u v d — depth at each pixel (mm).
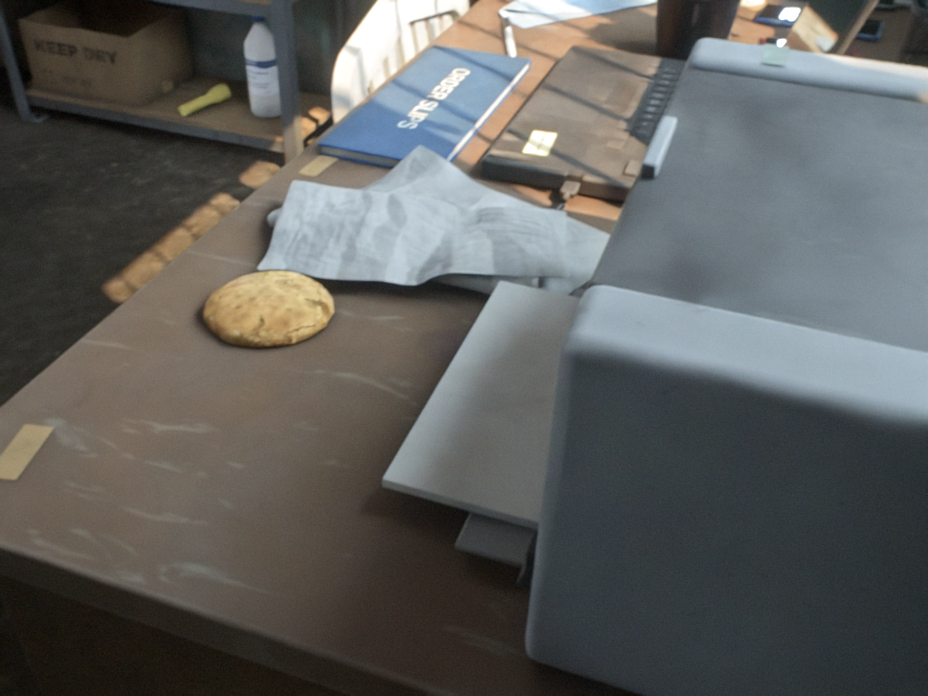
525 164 802
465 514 496
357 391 577
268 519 489
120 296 1987
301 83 2701
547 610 390
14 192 2349
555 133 857
